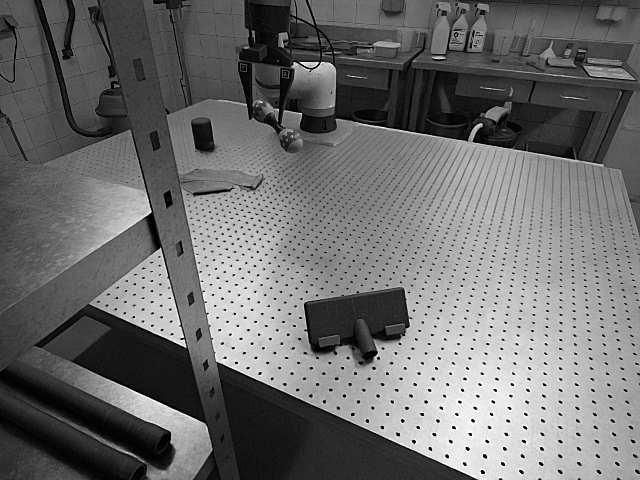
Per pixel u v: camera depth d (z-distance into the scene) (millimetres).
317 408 668
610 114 2703
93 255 286
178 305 381
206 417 485
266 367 729
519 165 1457
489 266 976
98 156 1474
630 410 669
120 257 309
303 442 1443
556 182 1349
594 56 2562
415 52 2782
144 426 529
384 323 783
